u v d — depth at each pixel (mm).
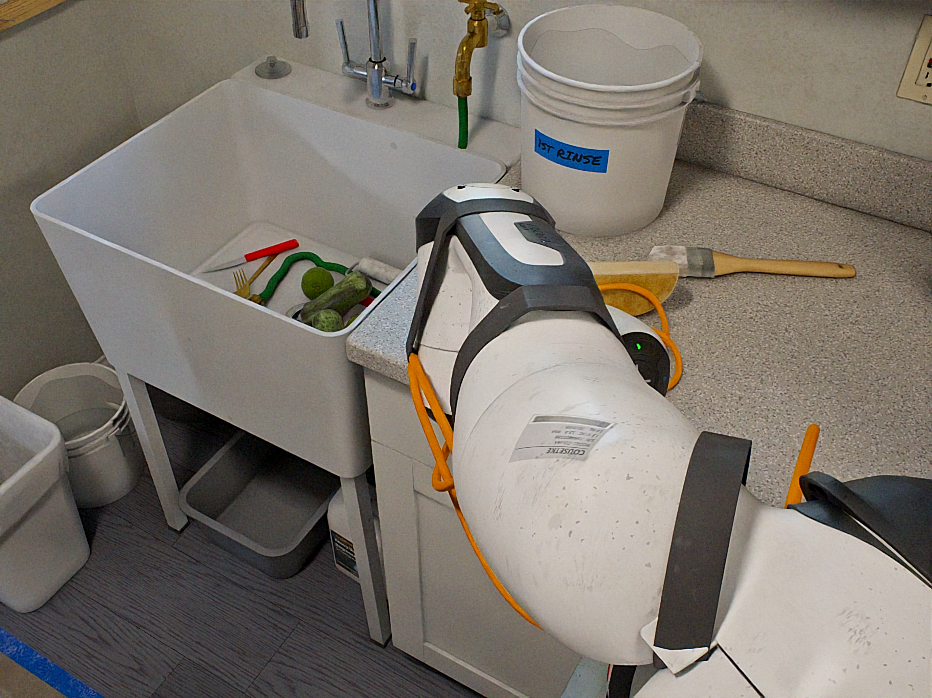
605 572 322
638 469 328
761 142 1364
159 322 1433
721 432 1048
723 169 1423
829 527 321
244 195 1852
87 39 1937
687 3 1314
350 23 1648
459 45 1432
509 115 1594
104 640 1853
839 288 1230
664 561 321
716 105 1379
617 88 1133
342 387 1295
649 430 345
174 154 1653
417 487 1336
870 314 1193
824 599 304
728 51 1327
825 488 325
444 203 632
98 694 1771
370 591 1710
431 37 1577
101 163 1518
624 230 1308
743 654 310
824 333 1167
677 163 1447
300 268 1803
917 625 289
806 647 298
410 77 1575
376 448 1327
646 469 328
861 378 1110
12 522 1704
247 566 1977
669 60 1298
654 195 1293
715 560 315
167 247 1710
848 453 1026
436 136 1569
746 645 311
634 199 1272
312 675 1800
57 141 1961
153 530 2043
